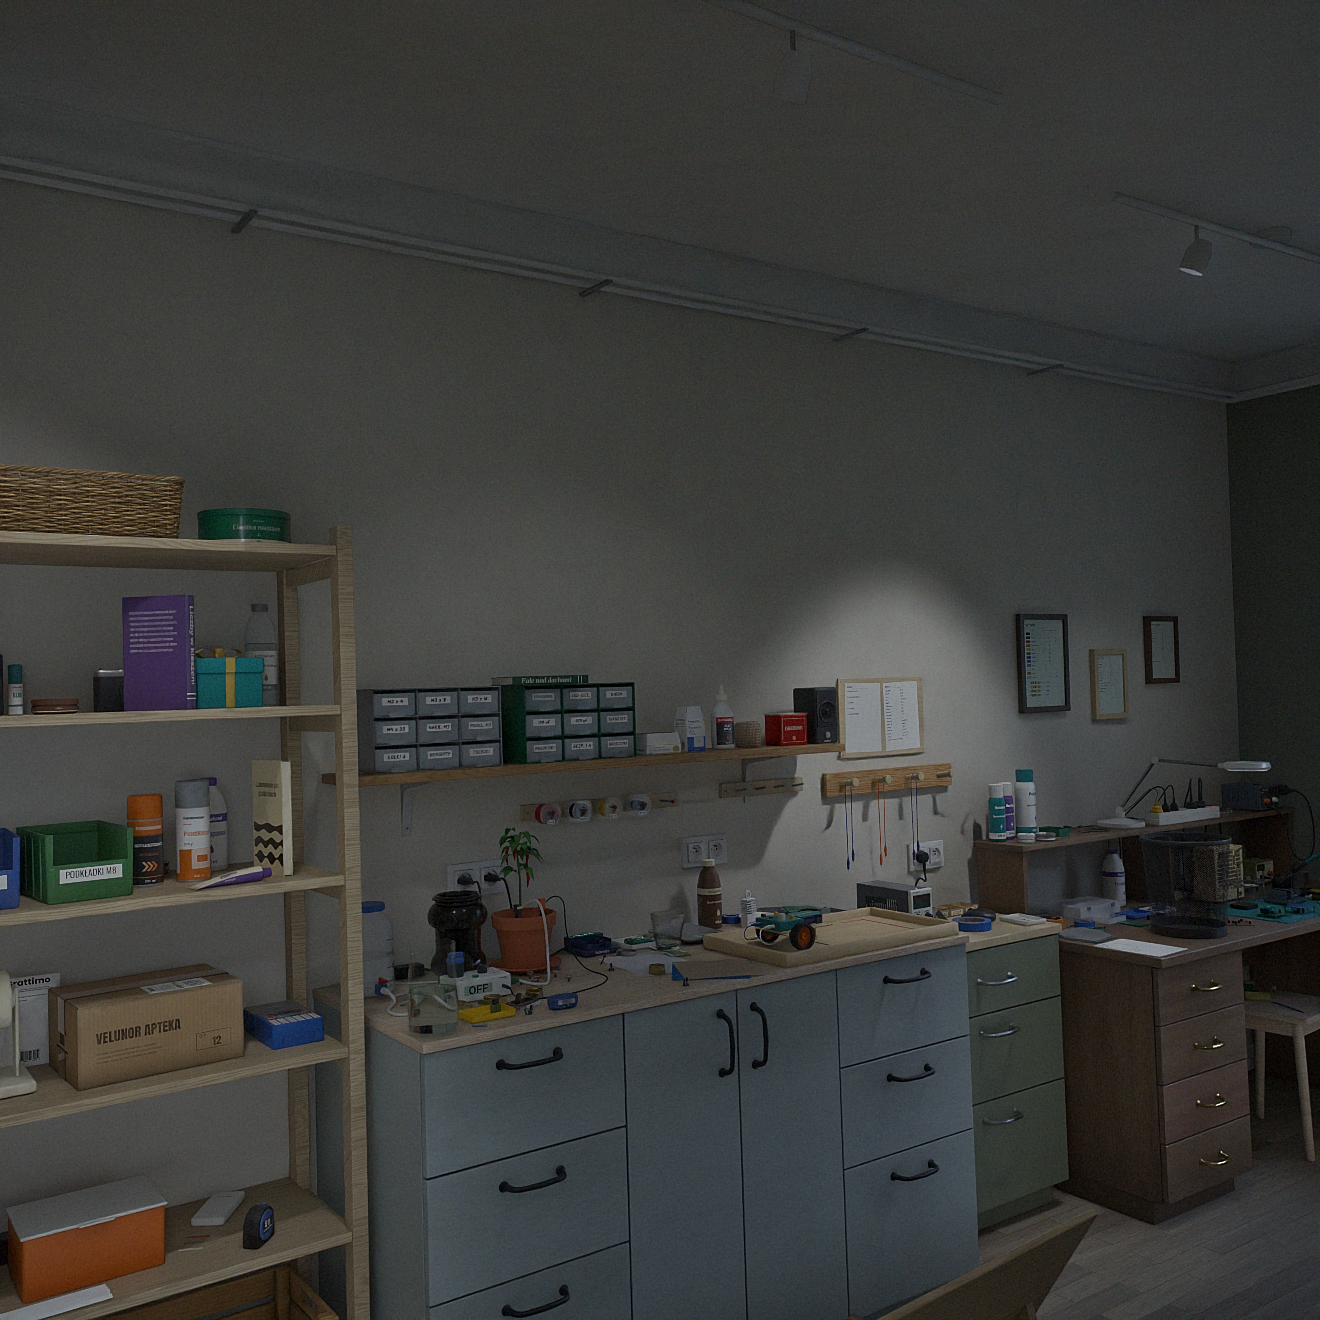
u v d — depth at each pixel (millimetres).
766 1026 2818
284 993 2839
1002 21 2343
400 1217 2491
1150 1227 3601
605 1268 2610
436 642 3084
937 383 4131
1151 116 2762
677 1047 2732
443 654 3094
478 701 2965
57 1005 2422
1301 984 4804
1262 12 2351
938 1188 3168
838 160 2928
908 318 4016
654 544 3465
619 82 2523
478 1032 2458
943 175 3036
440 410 3112
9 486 2301
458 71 2460
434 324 3111
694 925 3391
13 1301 2294
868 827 3887
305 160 2844
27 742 2562
